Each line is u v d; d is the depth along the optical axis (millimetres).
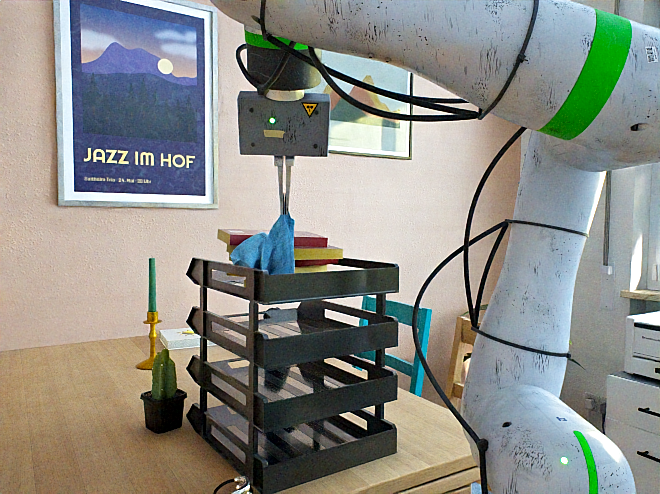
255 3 510
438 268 733
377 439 894
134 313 1817
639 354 1878
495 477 572
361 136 2261
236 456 866
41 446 941
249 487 758
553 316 689
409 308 1813
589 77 487
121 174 1764
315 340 813
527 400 623
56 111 1650
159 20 1805
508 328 700
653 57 483
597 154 583
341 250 943
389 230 2382
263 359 765
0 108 1589
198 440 966
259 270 769
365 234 2313
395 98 573
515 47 489
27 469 857
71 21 1667
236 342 858
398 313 1873
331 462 842
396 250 2409
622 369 2383
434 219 2521
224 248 1975
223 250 1974
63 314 1703
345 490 794
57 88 1648
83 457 898
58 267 1689
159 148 1824
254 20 530
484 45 494
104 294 1764
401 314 1857
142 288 1827
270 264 851
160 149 1826
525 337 688
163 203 1832
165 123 1831
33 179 1641
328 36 522
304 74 679
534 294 693
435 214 2523
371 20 504
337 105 2190
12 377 1337
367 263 963
